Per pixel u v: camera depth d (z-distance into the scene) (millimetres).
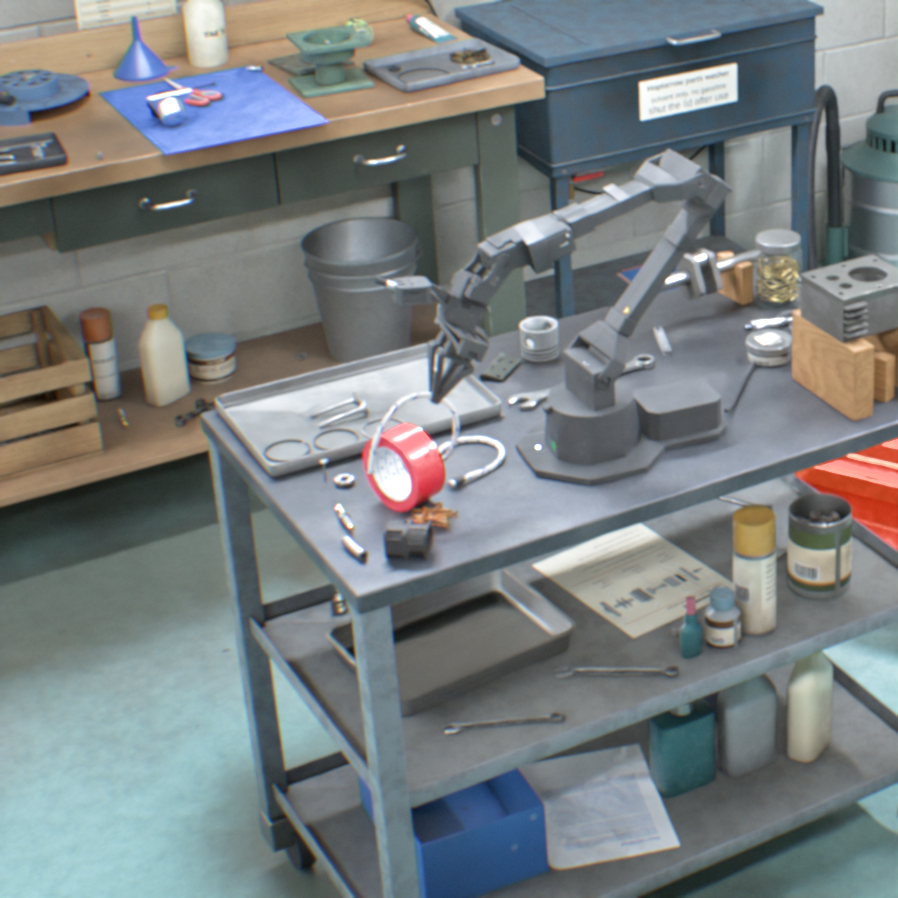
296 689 2969
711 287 3326
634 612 3180
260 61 4365
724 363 3161
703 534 3400
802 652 3073
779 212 5555
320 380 3071
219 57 4330
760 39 4717
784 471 2893
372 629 2576
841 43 5476
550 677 3016
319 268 4447
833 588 3221
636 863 3116
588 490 2793
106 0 4269
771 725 3318
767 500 3507
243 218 4634
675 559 3325
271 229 4685
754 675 3030
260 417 2966
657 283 2844
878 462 4152
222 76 4264
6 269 4345
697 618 3050
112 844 3372
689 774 3267
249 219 4648
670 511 2794
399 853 2730
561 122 4479
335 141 4103
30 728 3659
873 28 5523
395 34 4555
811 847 3408
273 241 4698
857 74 5546
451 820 3195
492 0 4770
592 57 4455
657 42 4540
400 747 2669
